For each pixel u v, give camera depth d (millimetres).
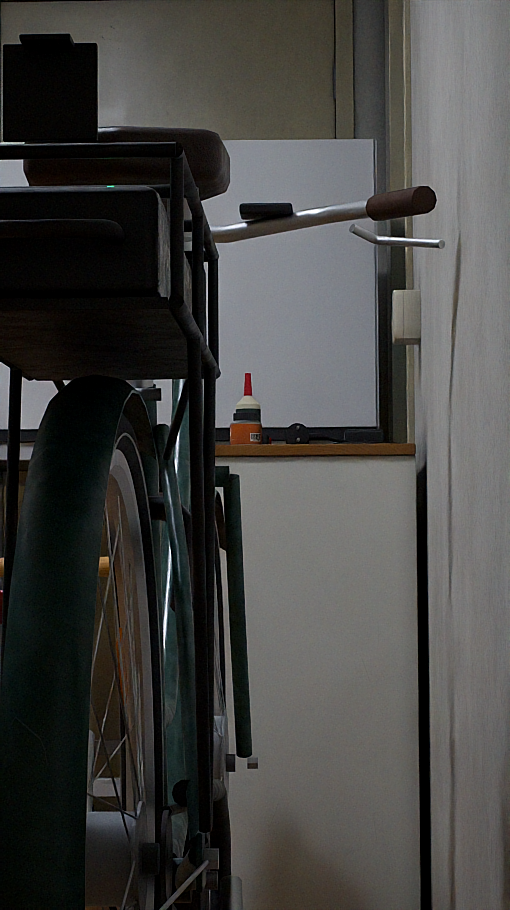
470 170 2169
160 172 1760
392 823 3152
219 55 5306
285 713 3168
